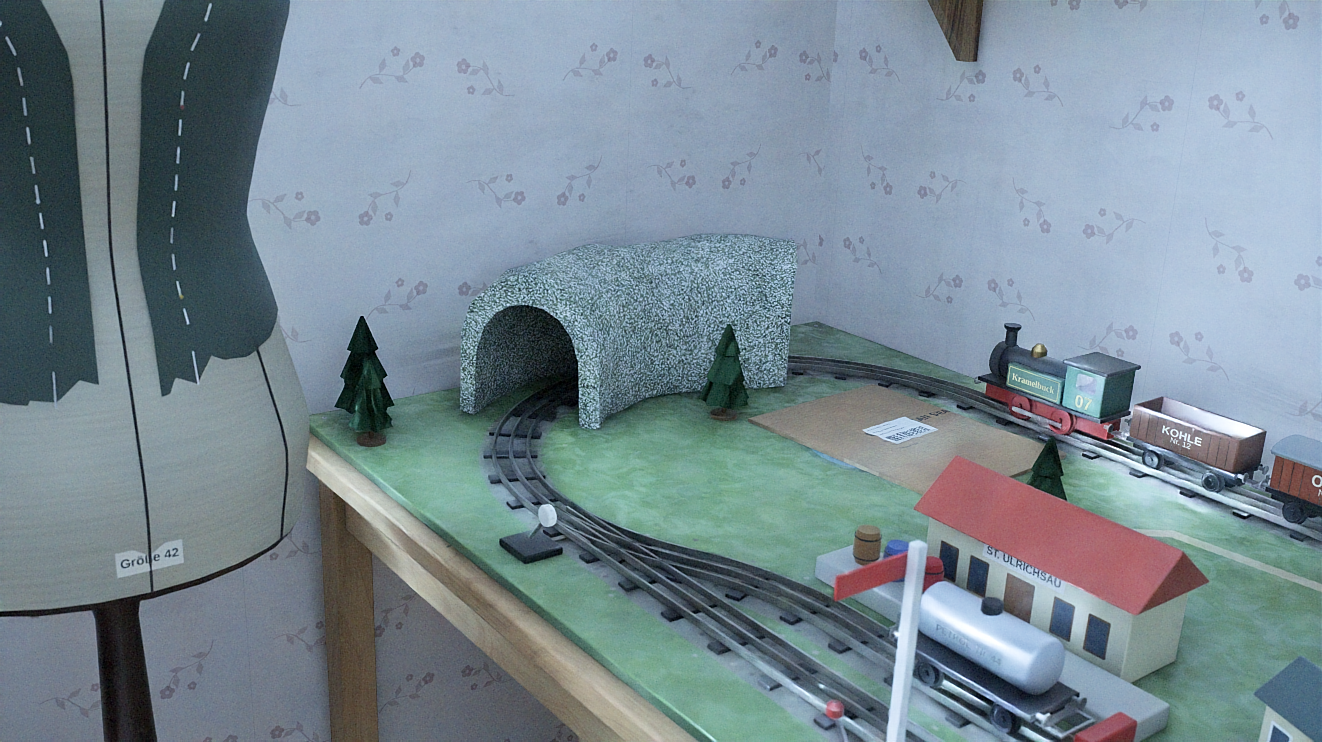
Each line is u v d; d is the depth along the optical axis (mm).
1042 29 1549
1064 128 1546
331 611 1515
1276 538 1237
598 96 1622
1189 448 1314
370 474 1309
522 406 1487
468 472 1315
